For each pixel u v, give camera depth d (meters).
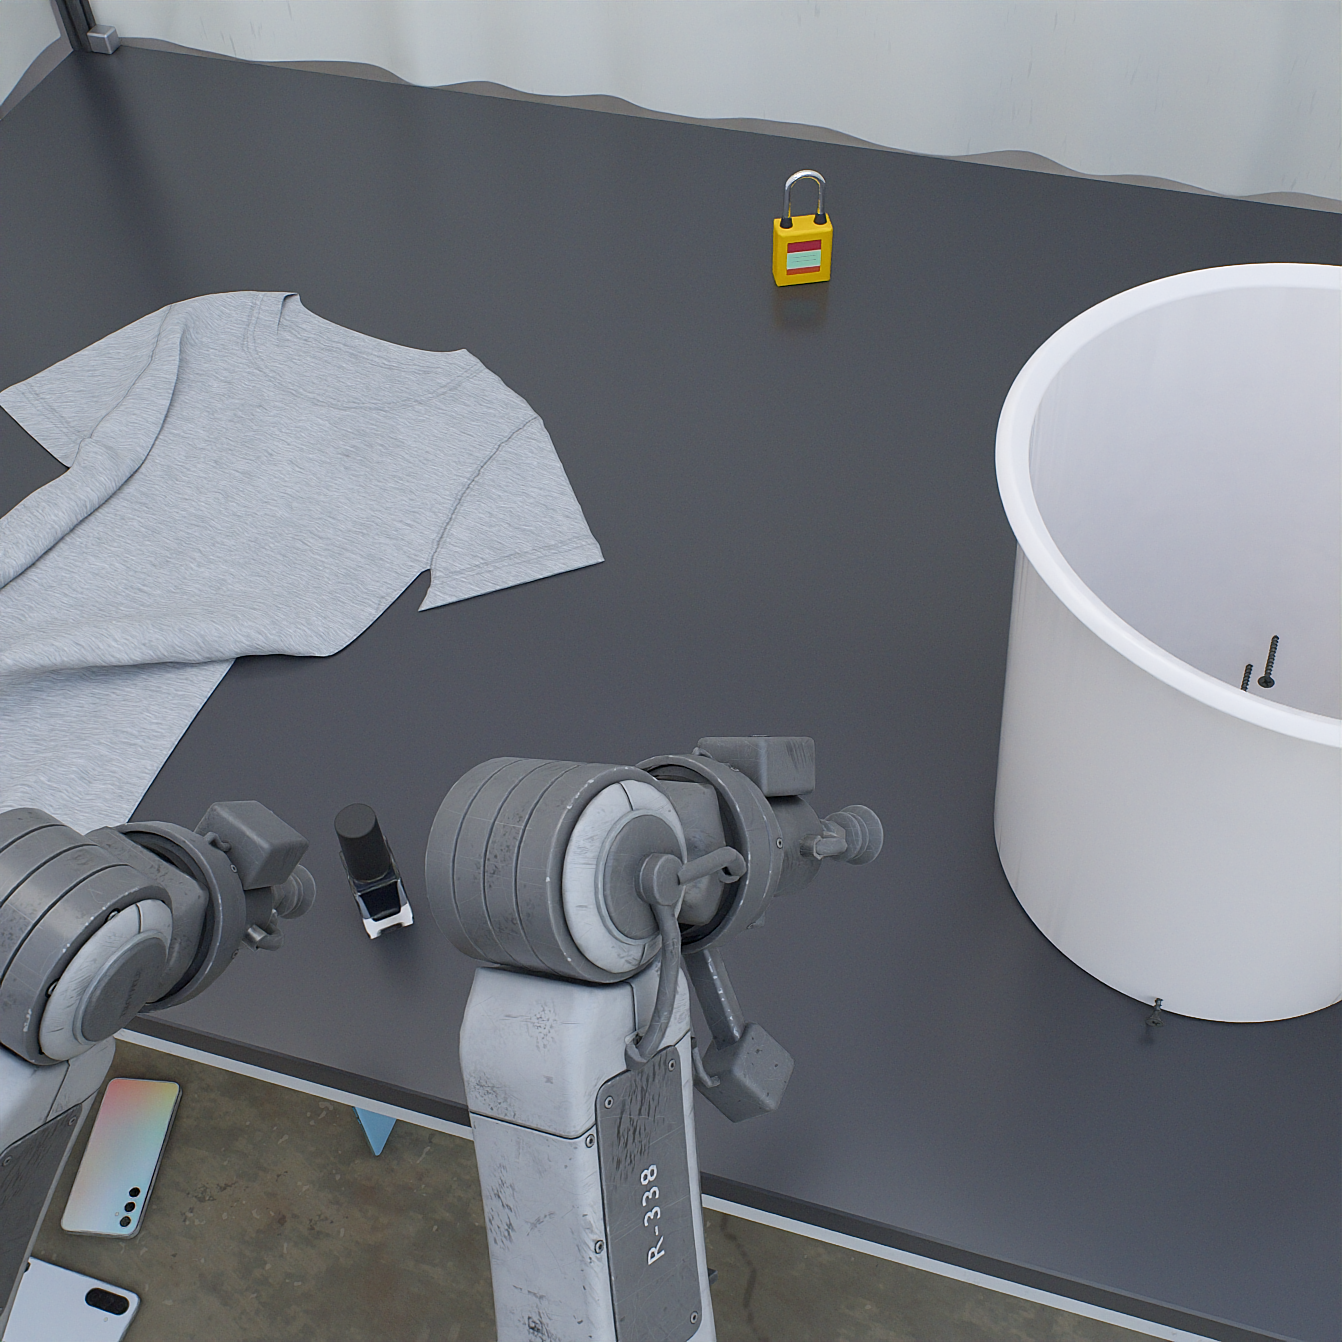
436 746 0.874
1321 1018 0.753
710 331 1.103
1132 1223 0.693
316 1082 0.771
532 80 1.303
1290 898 0.645
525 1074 0.481
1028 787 0.723
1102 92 1.162
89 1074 0.537
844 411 1.044
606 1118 0.481
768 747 0.567
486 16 1.279
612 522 0.984
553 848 0.459
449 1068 0.750
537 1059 0.478
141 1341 1.458
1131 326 0.696
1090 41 1.139
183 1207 1.538
